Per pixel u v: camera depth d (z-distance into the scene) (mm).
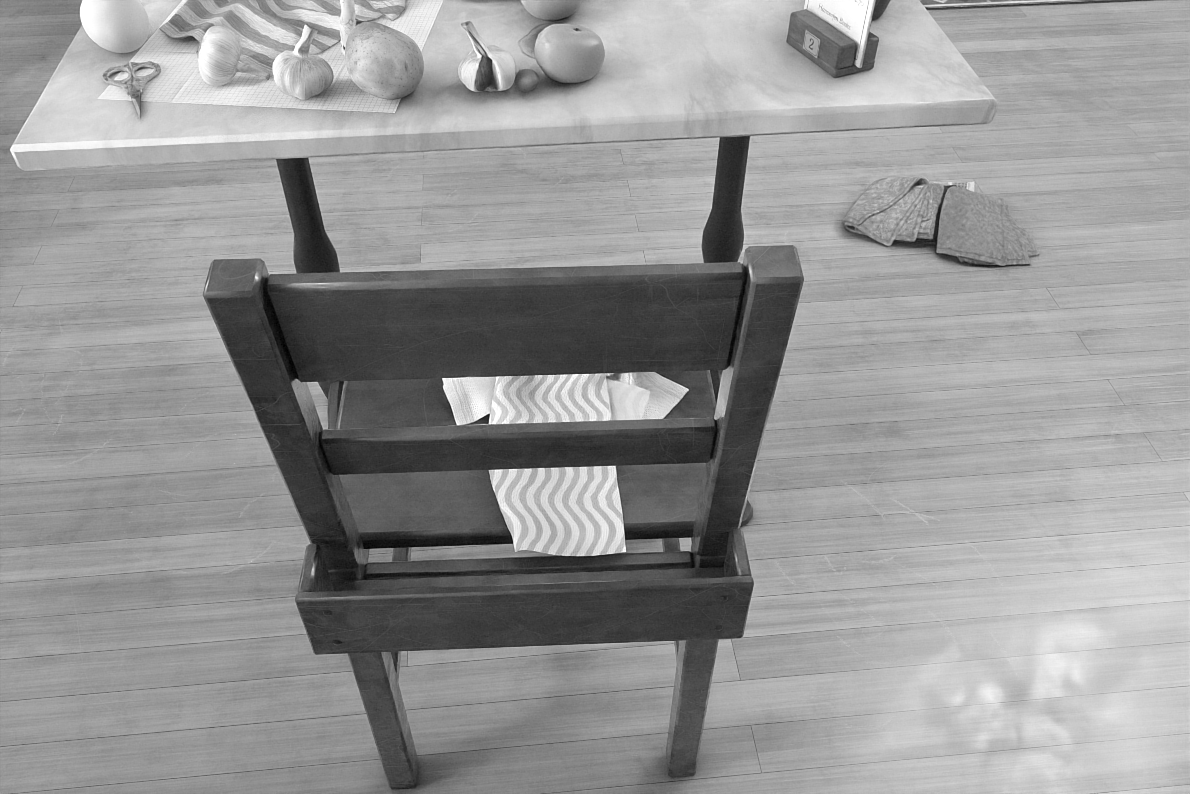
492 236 2050
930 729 1296
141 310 1881
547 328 679
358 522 950
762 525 1528
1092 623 1408
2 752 1271
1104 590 1447
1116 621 1411
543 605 840
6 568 1469
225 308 633
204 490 1574
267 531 1517
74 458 1620
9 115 2384
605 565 945
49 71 2539
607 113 977
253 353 669
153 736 1286
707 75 1032
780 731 1293
